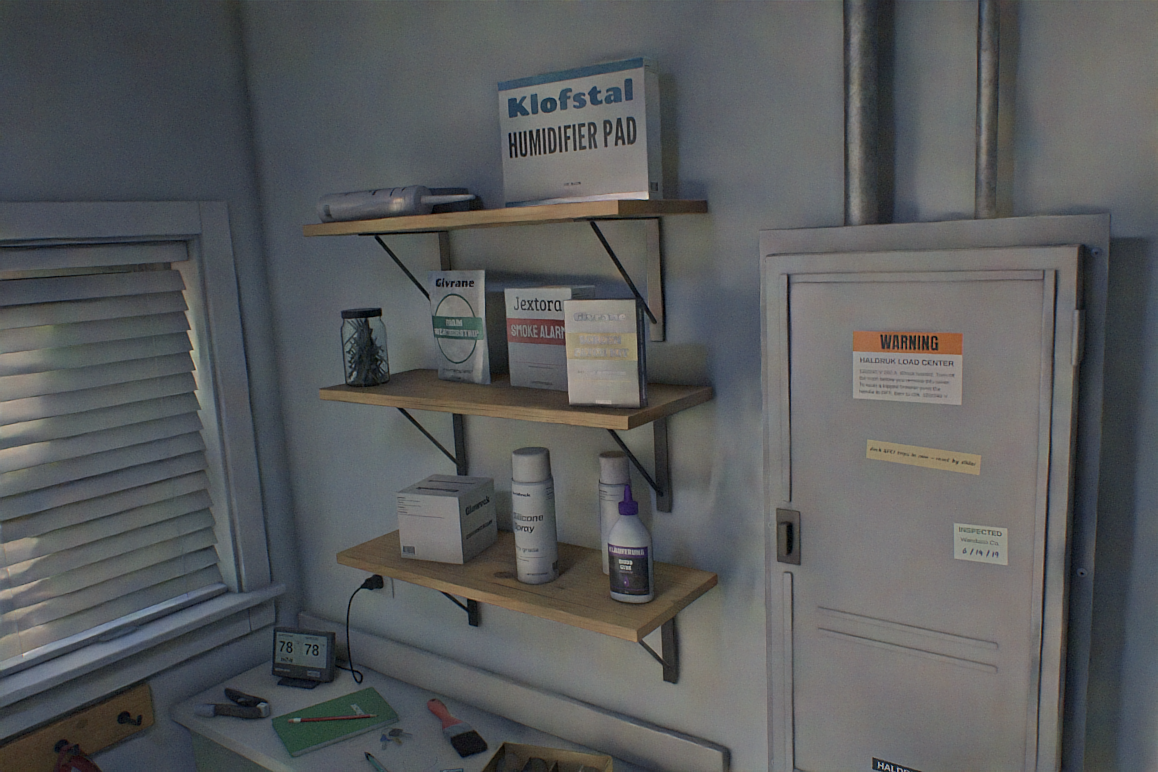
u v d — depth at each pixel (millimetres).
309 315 1931
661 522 1478
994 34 1029
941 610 1108
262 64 1884
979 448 1049
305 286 1922
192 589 1932
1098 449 1008
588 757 1517
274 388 2026
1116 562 1089
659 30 1331
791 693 1248
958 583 1090
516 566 1492
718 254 1336
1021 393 1012
